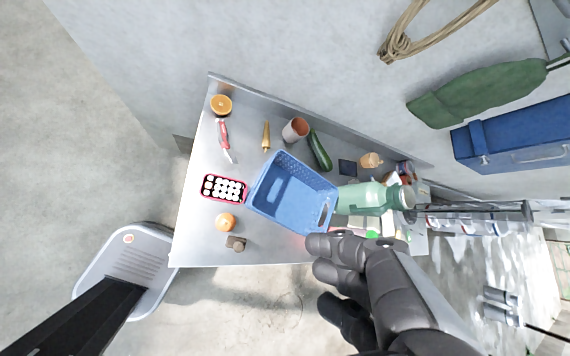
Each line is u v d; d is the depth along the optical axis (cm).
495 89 34.7
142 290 80.2
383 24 30.7
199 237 45.1
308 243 9.5
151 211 109.0
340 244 7.9
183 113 69.9
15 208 82.4
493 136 51.1
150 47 40.1
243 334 119.5
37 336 41.6
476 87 34.6
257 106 58.3
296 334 136.6
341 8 29.0
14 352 36.5
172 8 31.3
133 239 83.5
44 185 88.7
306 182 61.0
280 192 57.6
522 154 48.5
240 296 123.5
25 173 86.1
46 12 101.1
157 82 52.4
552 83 37.7
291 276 144.0
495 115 51.0
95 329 50.9
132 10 32.0
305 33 34.1
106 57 43.9
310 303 147.2
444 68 37.8
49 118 94.0
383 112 56.6
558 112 40.7
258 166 56.5
